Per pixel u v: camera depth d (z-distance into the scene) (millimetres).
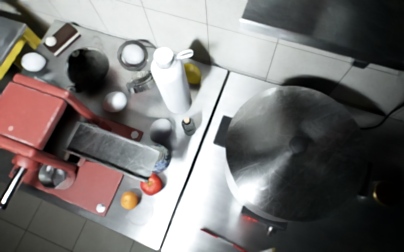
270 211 591
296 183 599
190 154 894
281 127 642
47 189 874
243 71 977
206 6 747
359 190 594
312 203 587
